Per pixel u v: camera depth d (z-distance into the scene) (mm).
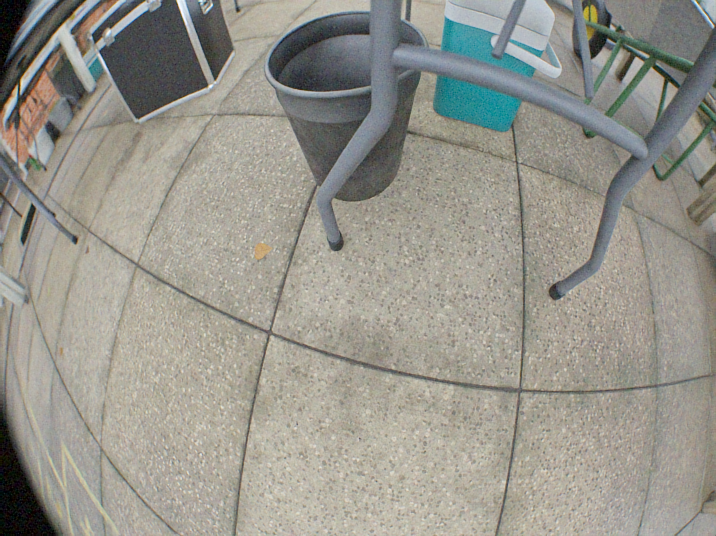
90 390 290
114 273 438
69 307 358
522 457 362
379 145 426
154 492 249
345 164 298
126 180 571
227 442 343
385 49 175
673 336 445
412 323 462
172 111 706
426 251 519
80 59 670
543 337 456
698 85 88
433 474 355
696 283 519
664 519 211
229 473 318
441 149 633
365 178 490
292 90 304
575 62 1003
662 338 445
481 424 392
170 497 259
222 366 400
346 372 421
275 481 328
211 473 309
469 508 327
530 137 685
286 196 556
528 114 732
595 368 426
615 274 519
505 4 393
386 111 227
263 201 549
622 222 589
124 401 317
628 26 484
